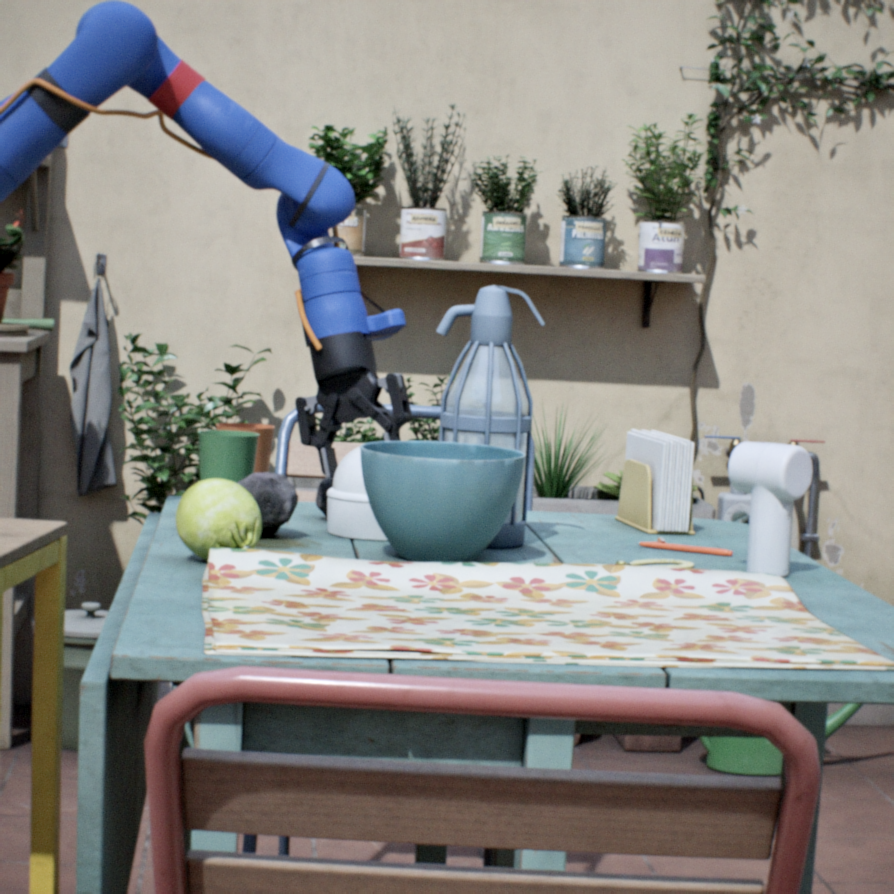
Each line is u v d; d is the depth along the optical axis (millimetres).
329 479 2648
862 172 4946
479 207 4872
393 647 1783
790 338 4967
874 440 5008
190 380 4849
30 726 4616
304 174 2519
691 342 4946
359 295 2546
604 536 2643
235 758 1266
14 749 4396
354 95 4822
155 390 4808
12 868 3556
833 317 4972
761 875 3763
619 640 1890
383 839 1292
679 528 2691
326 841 3854
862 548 5030
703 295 4908
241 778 1270
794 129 4922
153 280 4820
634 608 2081
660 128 4893
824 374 4982
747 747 4508
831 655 1859
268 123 4810
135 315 4823
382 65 4821
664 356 4943
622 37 4865
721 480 4983
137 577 2280
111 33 2390
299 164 2521
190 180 4806
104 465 4787
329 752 1806
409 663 1764
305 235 2574
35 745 2618
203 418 4859
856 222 4956
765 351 4964
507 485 2317
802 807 1250
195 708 1225
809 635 1968
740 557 2519
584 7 4851
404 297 4876
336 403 2533
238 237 4828
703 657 1819
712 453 4975
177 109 2496
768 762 4509
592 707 1215
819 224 4948
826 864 3848
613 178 4894
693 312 4940
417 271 4873
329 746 1805
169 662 1736
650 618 2025
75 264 4800
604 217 4779
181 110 2494
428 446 2450
